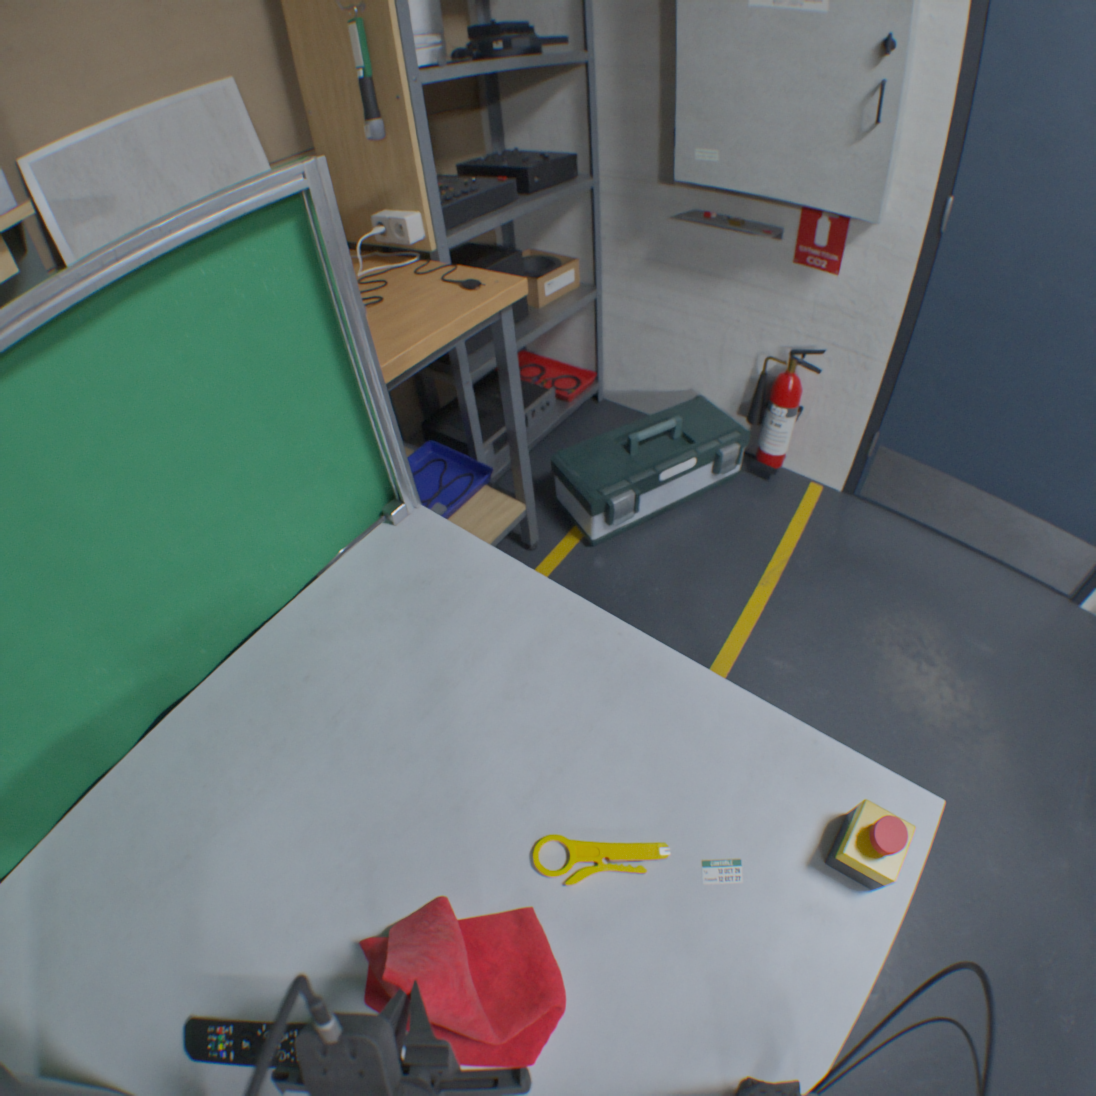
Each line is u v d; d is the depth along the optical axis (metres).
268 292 0.583
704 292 1.768
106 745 0.614
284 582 0.792
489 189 1.397
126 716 0.636
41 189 0.821
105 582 0.551
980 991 0.830
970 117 0.919
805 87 1.031
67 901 0.498
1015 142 0.883
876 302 1.412
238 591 0.730
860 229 1.304
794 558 1.734
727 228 1.561
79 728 0.572
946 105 0.936
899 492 1.756
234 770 0.632
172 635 0.657
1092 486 1.238
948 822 1.119
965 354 1.322
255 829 0.580
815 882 0.498
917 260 1.252
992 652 1.412
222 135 1.095
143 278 0.456
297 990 0.191
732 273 1.657
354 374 0.730
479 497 1.715
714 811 0.566
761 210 1.454
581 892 0.523
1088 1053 0.641
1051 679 1.313
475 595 0.795
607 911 0.507
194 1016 0.426
